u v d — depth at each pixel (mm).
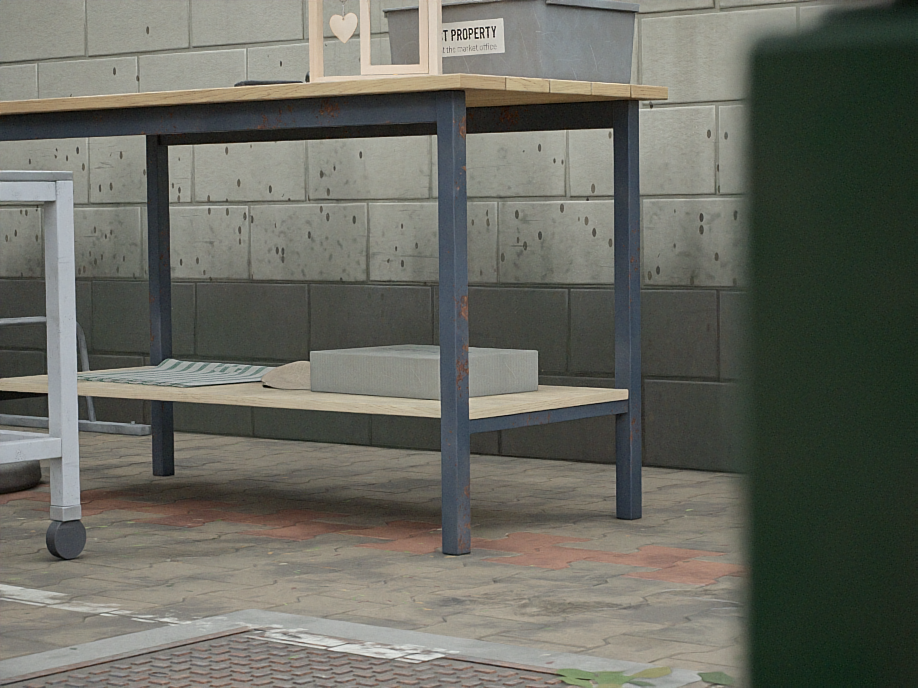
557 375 5143
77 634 3093
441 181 3729
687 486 4655
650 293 4966
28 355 6275
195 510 4364
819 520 190
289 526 4143
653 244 4953
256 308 5714
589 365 5079
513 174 5185
